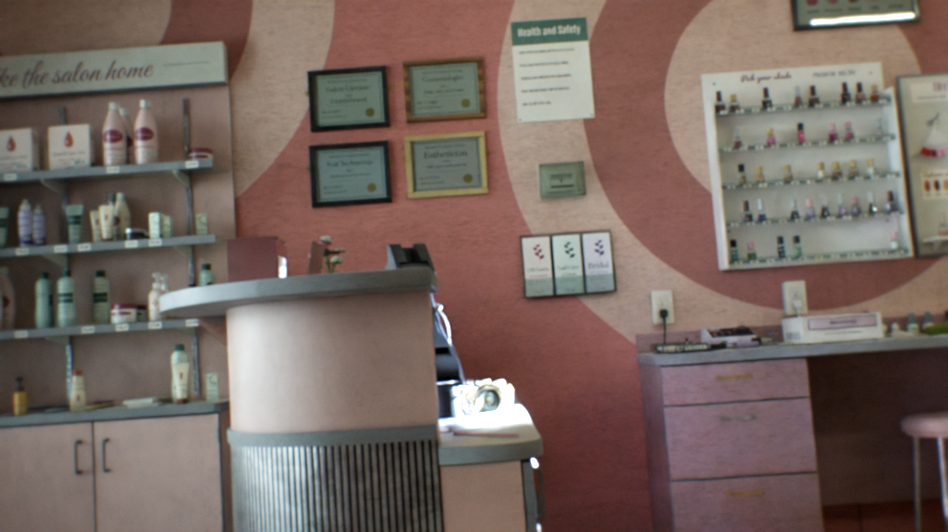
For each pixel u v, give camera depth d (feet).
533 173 11.500
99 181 11.514
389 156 11.547
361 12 11.731
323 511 5.362
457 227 11.448
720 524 9.724
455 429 6.304
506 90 11.607
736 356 9.851
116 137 10.883
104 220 10.887
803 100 11.488
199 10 11.763
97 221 11.174
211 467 10.140
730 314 11.298
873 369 10.967
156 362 11.287
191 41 11.725
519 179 11.496
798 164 11.412
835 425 10.910
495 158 11.525
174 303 5.581
